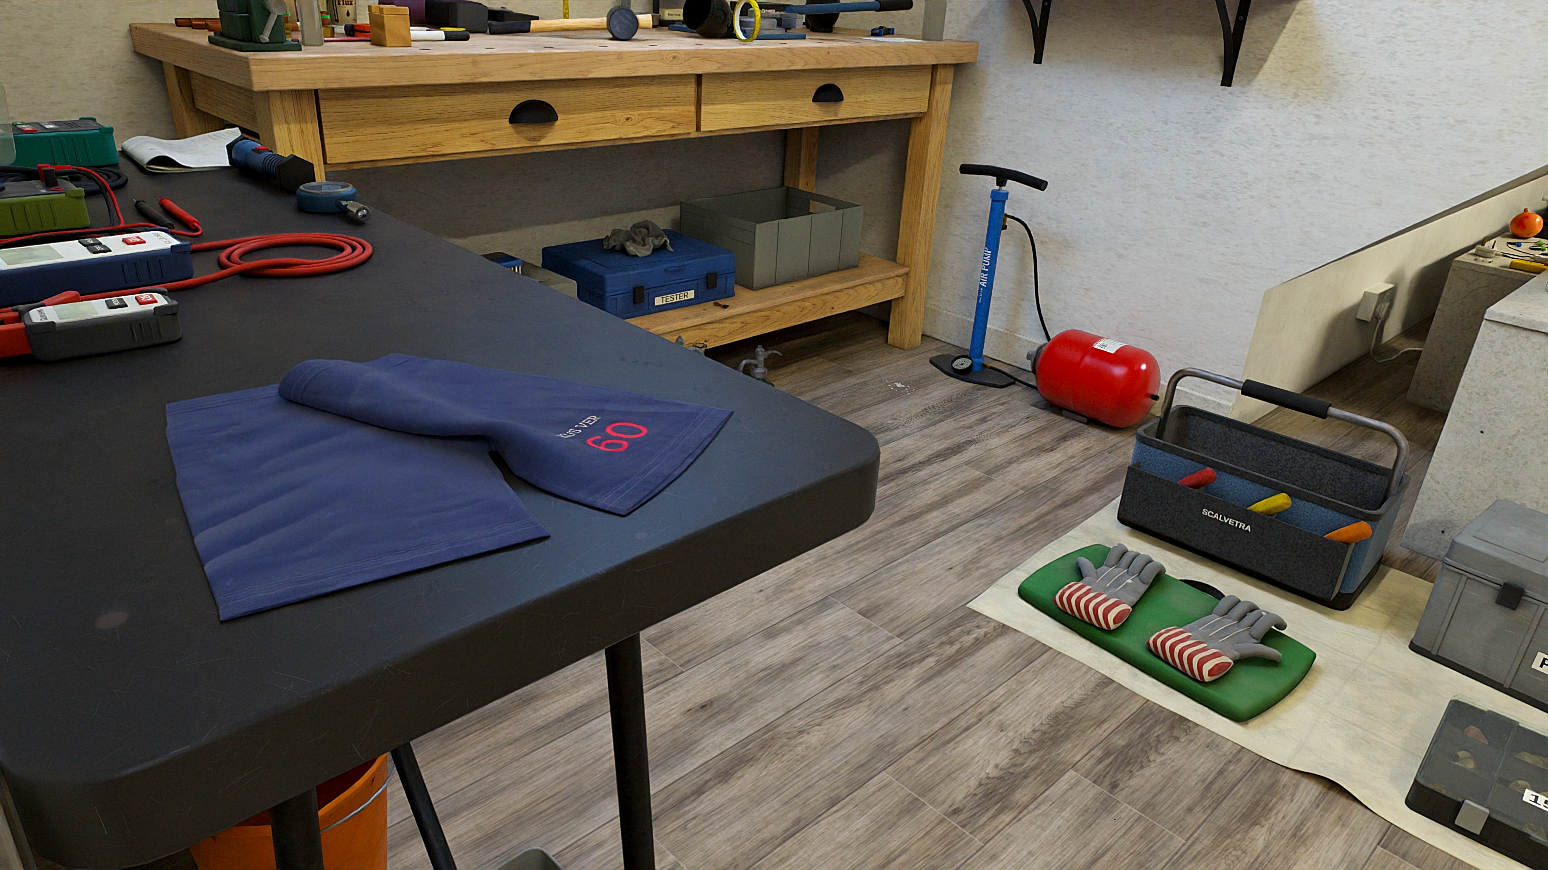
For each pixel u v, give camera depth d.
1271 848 1.297
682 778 1.357
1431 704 1.576
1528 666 1.575
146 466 0.538
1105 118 2.473
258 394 0.624
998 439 2.397
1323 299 2.627
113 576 0.445
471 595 0.446
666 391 0.666
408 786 0.759
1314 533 1.748
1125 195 2.487
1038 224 2.684
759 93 2.222
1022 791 1.366
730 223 2.545
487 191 2.469
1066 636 1.690
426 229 2.394
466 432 0.562
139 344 0.684
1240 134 2.255
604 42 1.998
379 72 1.592
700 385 0.678
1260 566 1.829
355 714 0.399
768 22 2.309
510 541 0.484
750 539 0.535
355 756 0.406
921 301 2.895
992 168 2.571
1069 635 1.693
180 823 0.363
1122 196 2.493
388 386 0.609
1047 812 1.334
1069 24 2.477
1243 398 2.459
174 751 0.353
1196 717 1.520
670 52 1.957
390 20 1.673
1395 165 2.054
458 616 0.431
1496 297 2.538
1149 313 2.522
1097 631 1.661
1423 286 3.314
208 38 1.589
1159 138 2.389
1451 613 1.639
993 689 1.558
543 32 2.159
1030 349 2.792
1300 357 2.661
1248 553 1.838
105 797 0.345
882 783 1.367
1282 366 2.583
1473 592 1.609
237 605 0.427
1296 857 1.286
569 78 1.827
